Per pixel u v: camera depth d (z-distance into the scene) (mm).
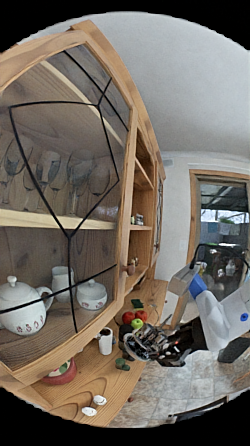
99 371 177
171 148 1211
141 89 497
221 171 1043
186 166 1240
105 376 156
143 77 385
